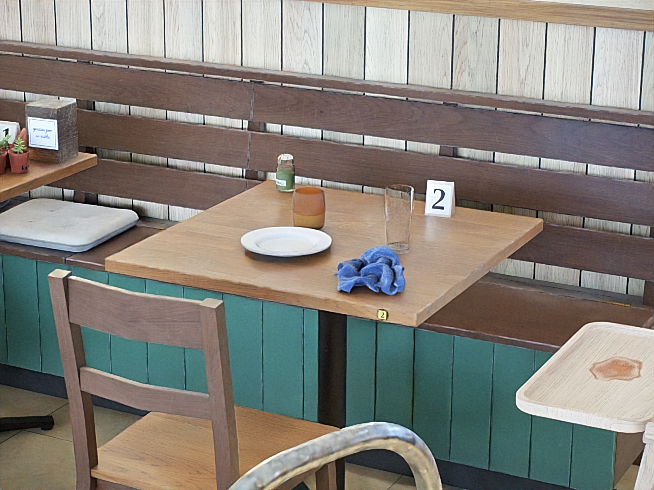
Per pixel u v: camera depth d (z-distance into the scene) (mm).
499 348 3761
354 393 3980
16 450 4138
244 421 3205
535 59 3965
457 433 3875
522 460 3814
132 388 2841
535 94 3989
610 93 3900
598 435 3704
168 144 4452
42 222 4418
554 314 3860
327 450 1832
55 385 4462
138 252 3324
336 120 4212
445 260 3288
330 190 3787
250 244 3322
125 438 3123
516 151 3998
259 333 4062
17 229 4353
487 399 3812
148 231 4478
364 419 3987
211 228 3489
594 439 3711
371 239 3421
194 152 4417
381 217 3578
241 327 4083
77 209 4530
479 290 4023
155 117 4530
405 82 4144
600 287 4050
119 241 4388
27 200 4766
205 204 4421
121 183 4537
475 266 3252
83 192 4633
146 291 4191
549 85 3966
